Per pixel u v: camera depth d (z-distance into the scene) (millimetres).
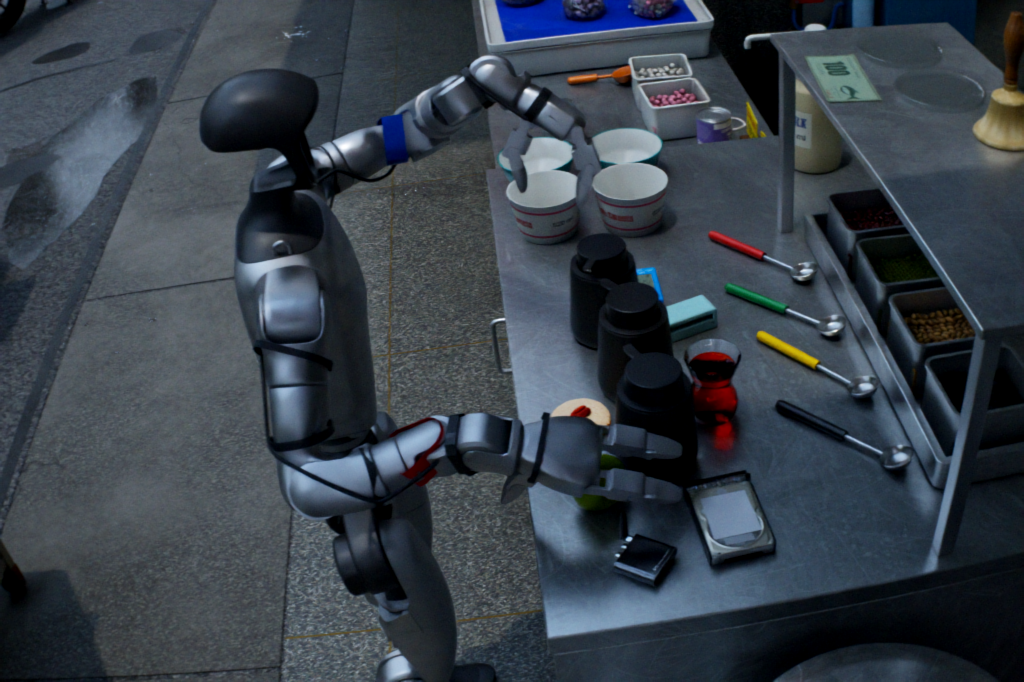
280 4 5372
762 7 3143
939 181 1138
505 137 2447
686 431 1238
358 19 5029
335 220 1343
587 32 2666
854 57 1407
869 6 2760
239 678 2117
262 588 2311
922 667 1045
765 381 1398
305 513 1165
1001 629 1203
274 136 1163
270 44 4912
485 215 3450
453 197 3562
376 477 1156
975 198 1104
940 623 1176
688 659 1158
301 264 1222
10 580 2306
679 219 1726
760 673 1191
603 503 1219
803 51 1438
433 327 3008
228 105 1151
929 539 1152
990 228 1057
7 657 2184
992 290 974
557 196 1756
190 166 3982
